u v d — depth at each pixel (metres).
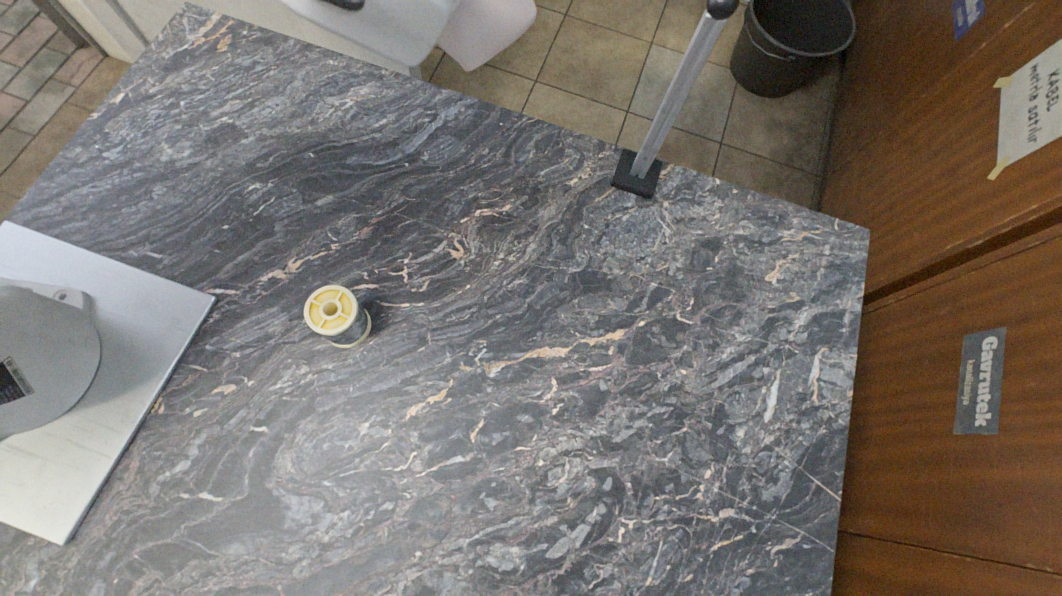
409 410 0.543
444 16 0.216
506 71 1.643
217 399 0.533
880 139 1.253
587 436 0.547
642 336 0.590
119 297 0.555
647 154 0.612
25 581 0.466
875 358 0.984
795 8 1.635
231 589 0.475
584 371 0.571
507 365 0.567
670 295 0.611
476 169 0.653
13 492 0.483
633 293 0.608
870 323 1.037
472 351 0.570
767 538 0.524
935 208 0.968
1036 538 0.595
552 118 1.588
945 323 0.844
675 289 0.614
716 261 0.631
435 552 0.498
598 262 0.619
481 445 0.536
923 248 0.961
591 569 0.502
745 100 1.668
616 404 0.561
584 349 0.580
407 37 0.215
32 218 0.588
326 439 0.527
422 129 0.669
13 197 1.371
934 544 0.721
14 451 0.495
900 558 0.768
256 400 0.536
